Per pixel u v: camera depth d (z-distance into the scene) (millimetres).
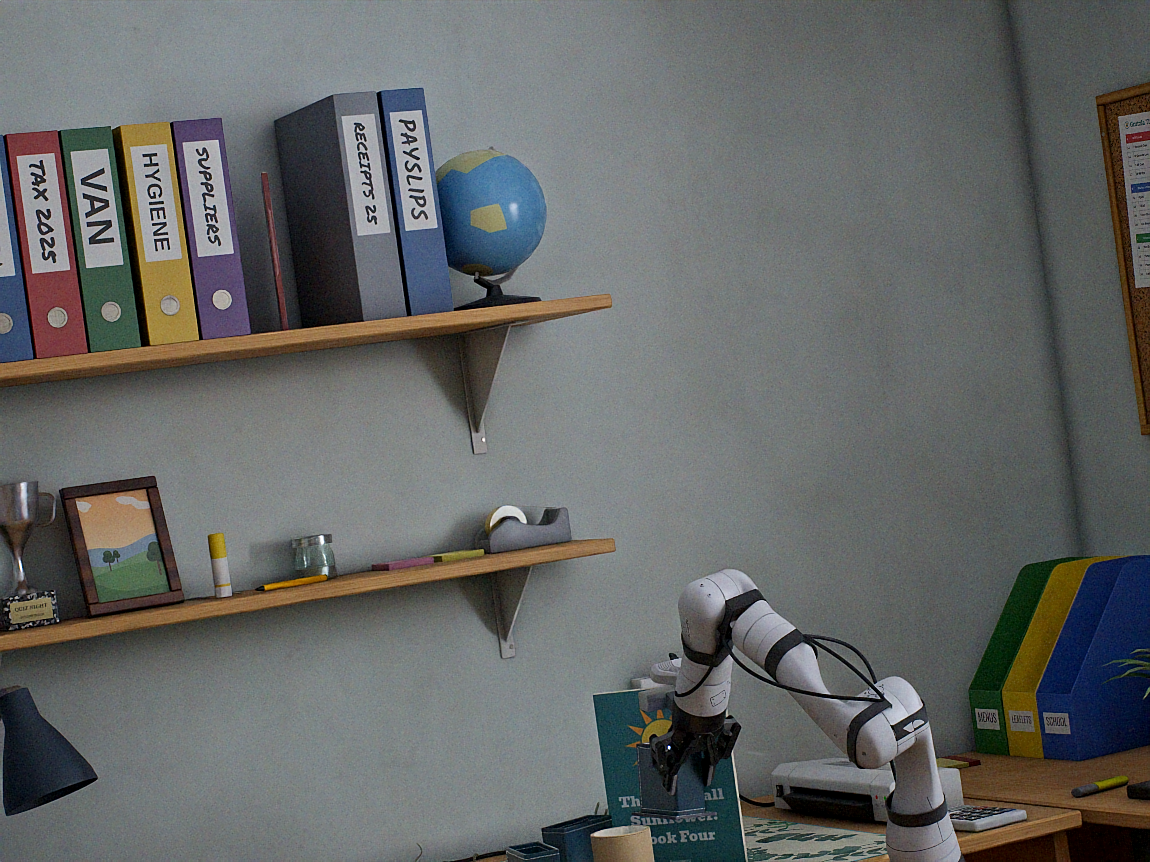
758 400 4717
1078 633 4684
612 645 4564
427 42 4475
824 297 4788
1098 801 4125
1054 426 4994
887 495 4824
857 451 4801
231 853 4247
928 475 4865
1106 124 4773
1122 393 4848
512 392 4508
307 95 4375
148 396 4229
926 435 4868
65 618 4150
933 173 4906
